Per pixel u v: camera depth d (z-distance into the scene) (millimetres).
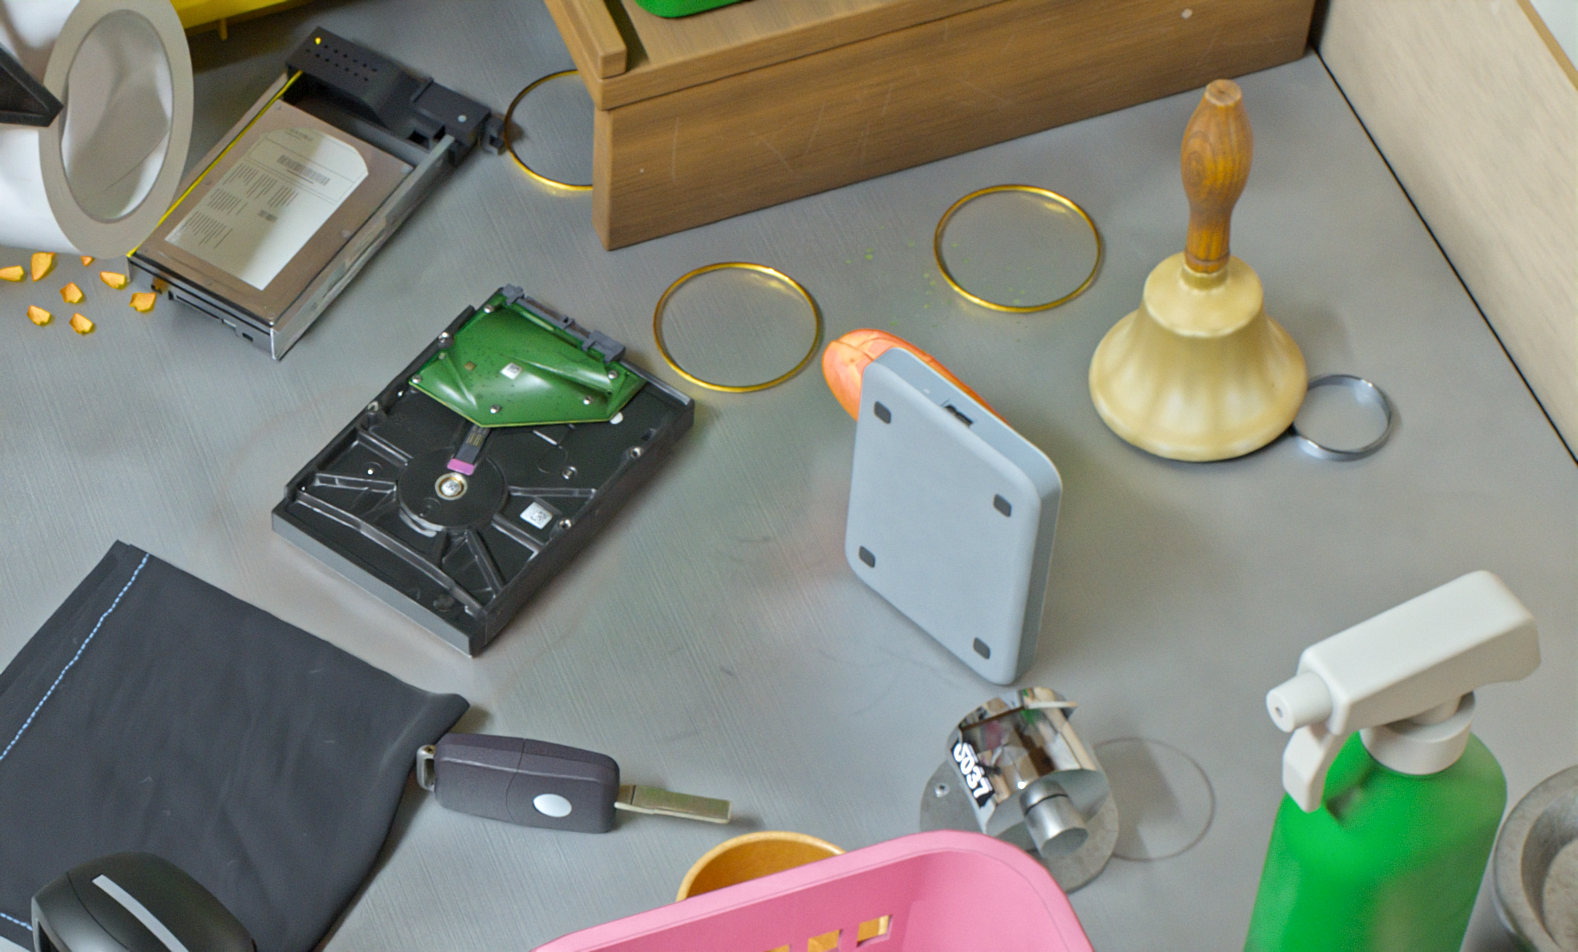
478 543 1723
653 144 1783
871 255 1817
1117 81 1836
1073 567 1720
